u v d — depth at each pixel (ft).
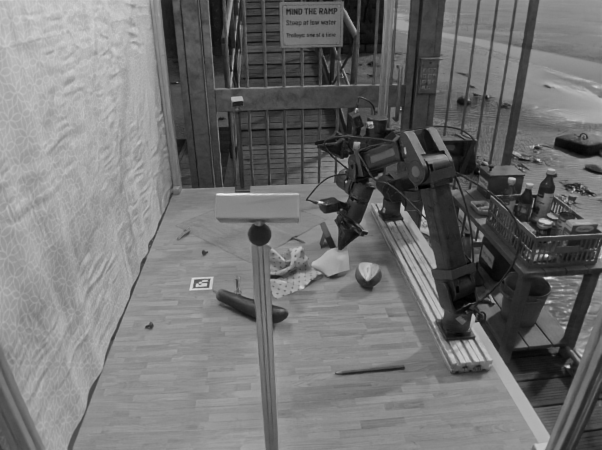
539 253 6.100
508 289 7.119
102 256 3.402
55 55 2.673
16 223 2.196
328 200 4.064
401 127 8.454
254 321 3.690
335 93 8.041
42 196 2.483
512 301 6.545
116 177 3.779
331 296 3.979
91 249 3.197
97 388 3.052
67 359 2.685
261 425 2.794
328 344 3.442
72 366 2.756
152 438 2.704
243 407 2.920
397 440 2.682
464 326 3.282
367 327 3.609
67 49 2.860
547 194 6.958
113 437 2.704
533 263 6.288
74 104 2.964
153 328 3.616
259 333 1.883
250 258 4.543
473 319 3.684
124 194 4.005
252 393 3.024
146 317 3.739
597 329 1.979
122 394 3.009
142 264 9.630
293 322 3.675
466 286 3.220
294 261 4.182
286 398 2.984
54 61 2.660
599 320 1.964
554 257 6.334
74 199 2.941
